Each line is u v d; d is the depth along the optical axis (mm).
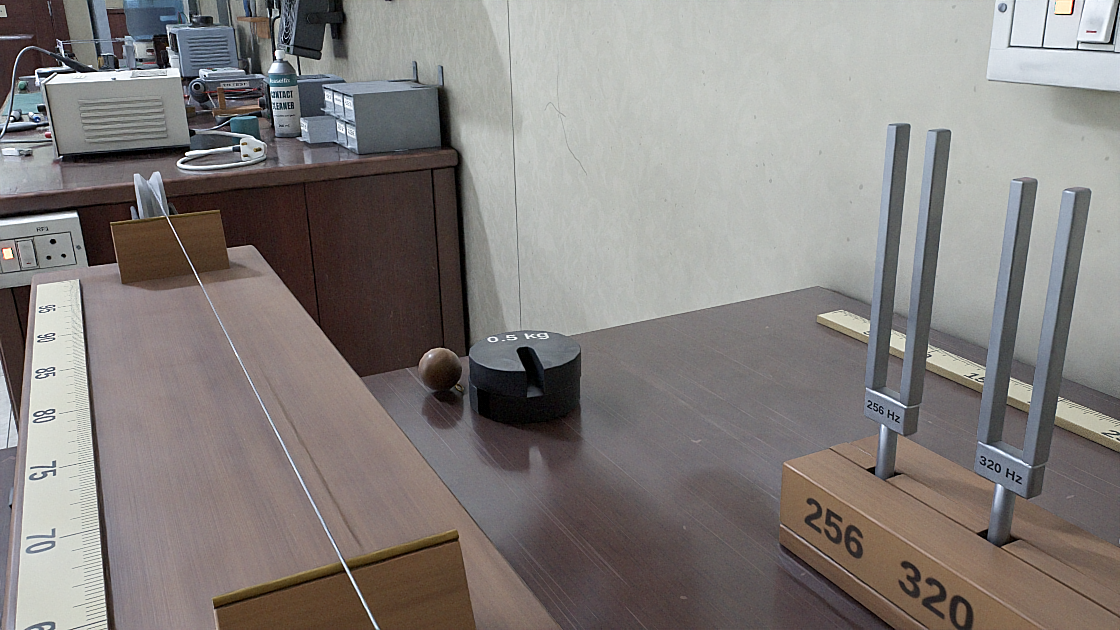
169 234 552
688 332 743
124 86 1605
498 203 1518
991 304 699
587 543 466
